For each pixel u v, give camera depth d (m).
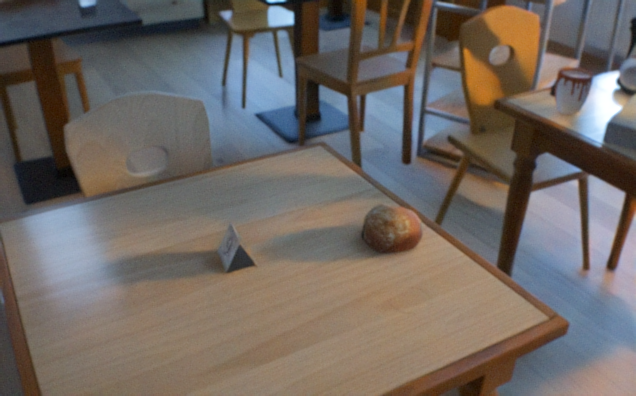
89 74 3.975
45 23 2.292
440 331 0.867
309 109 3.243
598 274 2.168
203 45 4.496
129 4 4.493
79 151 1.317
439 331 0.867
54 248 1.042
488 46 2.012
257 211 1.141
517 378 1.759
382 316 0.894
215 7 4.963
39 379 0.790
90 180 1.347
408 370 0.805
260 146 3.058
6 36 2.160
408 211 1.036
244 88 3.423
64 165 2.748
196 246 1.046
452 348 0.839
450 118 2.746
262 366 0.812
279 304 0.917
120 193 1.202
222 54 4.314
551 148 1.571
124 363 0.817
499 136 2.096
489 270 0.987
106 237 1.070
